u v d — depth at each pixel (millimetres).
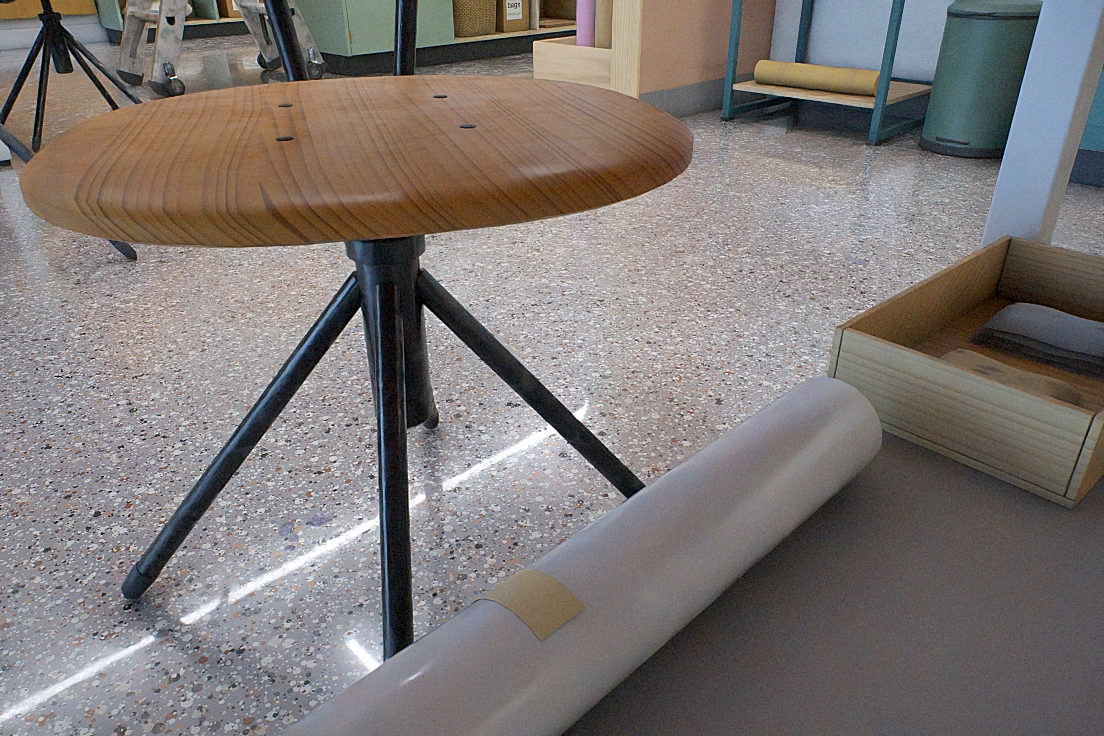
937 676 357
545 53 2826
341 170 459
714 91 2826
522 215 443
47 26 2447
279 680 687
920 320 615
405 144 509
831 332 1269
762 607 395
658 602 337
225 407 1087
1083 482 450
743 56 2879
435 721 273
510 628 304
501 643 299
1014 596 400
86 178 441
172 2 3078
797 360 1188
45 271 1538
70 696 675
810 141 2415
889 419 526
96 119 578
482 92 667
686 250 1602
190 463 972
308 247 1640
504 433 1023
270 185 438
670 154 490
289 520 875
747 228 1716
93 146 505
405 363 655
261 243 413
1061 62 648
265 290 1444
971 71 2140
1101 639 375
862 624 385
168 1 3068
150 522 875
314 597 773
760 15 2866
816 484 415
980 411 479
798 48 2854
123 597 776
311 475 948
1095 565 418
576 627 312
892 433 529
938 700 346
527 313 1345
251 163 470
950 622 385
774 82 2588
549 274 1497
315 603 766
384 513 584
